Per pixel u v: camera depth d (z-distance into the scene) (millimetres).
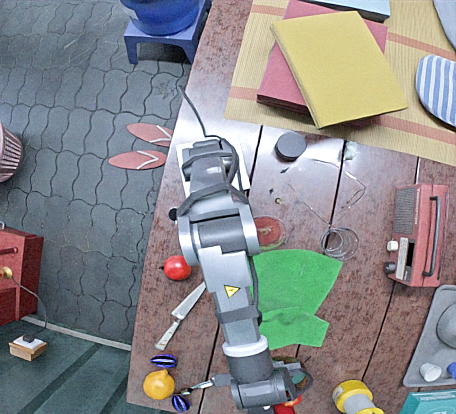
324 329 825
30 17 1500
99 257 1450
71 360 1122
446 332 767
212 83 850
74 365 1104
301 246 835
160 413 903
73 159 1467
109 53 1487
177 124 846
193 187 486
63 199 1460
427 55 850
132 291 1445
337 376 821
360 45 703
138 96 1477
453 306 809
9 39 1495
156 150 1468
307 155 844
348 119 698
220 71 852
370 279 832
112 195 1461
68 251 1451
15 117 1476
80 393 943
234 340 433
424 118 842
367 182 841
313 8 751
